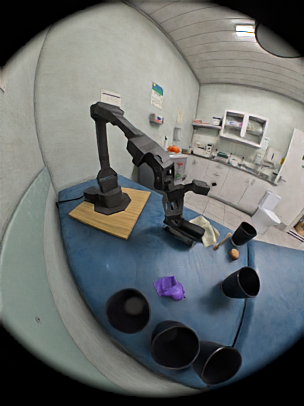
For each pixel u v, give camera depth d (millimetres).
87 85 336
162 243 318
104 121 262
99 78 354
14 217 68
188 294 173
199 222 363
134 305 140
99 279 181
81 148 581
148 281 202
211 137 1850
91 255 235
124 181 745
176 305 149
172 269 238
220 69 666
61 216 341
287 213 942
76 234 285
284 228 1010
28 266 55
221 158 1748
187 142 2065
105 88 442
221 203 1873
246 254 263
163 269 237
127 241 308
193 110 1636
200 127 1900
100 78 358
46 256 132
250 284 125
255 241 298
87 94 383
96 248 260
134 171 1186
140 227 371
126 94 597
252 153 1388
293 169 710
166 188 241
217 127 1544
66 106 331
